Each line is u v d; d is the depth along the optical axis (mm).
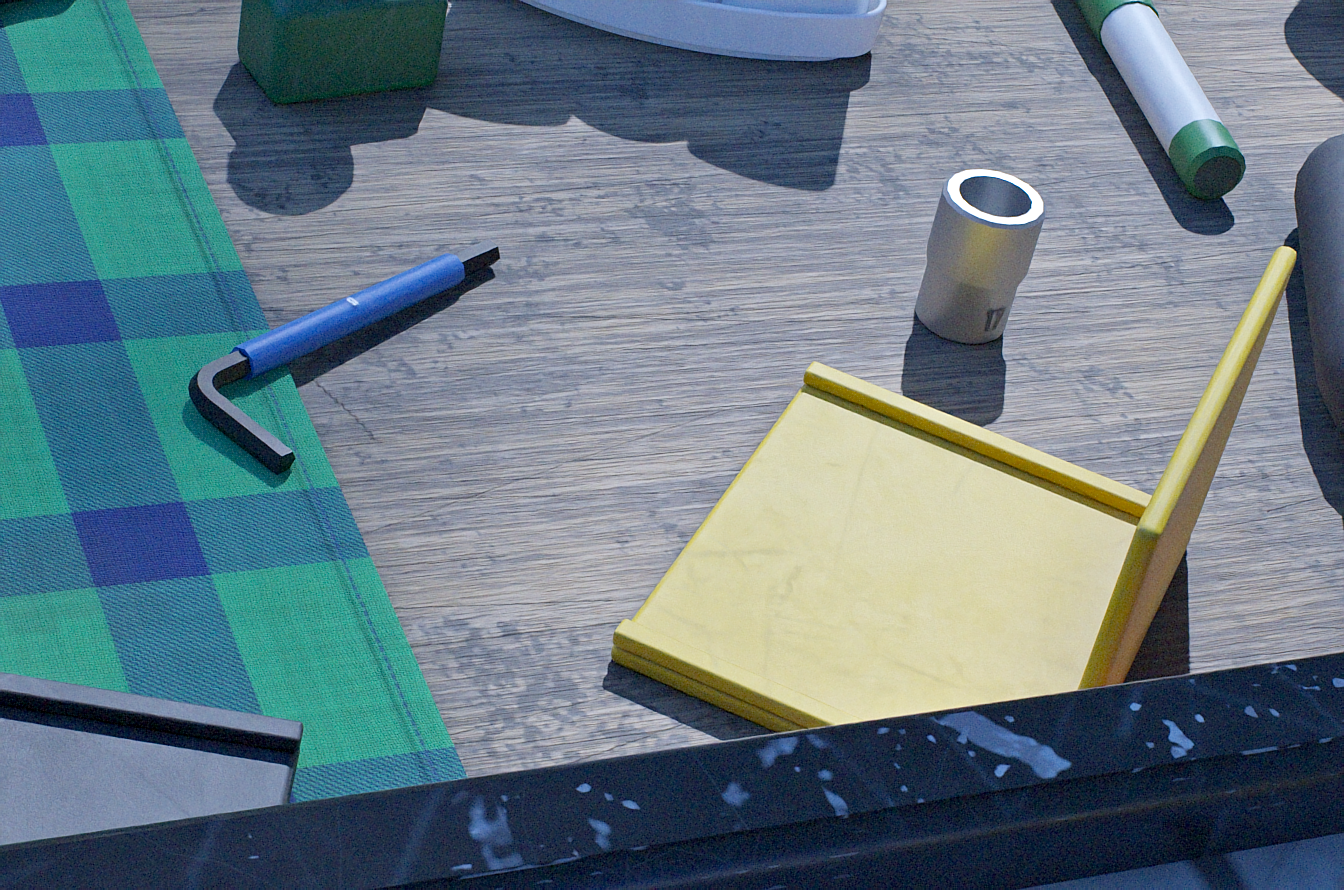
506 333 688
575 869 286
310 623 588
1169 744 316
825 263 739
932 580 634
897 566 636
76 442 620
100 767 537
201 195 705
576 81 790
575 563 624
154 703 548
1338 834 328
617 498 645
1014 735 313
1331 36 897
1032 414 702
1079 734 315
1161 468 693
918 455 671
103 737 543
